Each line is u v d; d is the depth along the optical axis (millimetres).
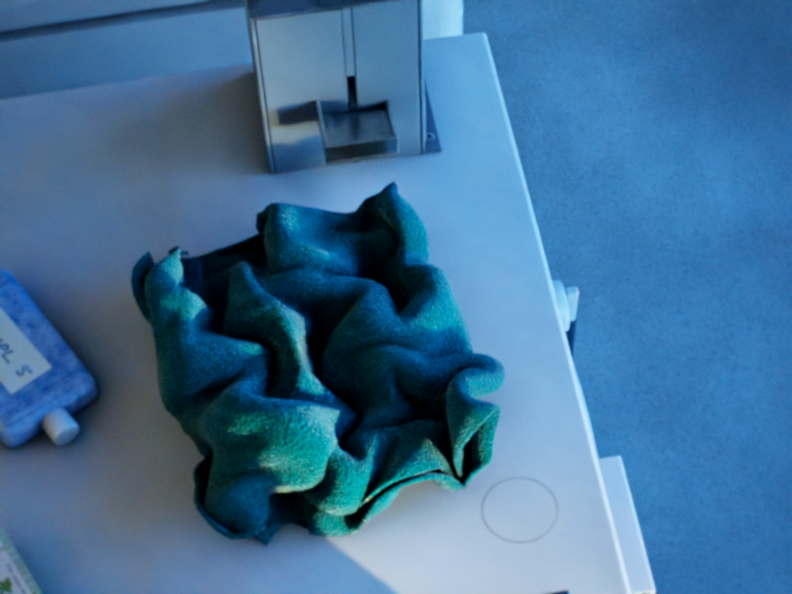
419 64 1517
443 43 1694
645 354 2503
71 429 1452
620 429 2440
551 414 1478
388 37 1478
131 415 1483
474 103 1655
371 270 1537
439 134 1636
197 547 1417
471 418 1382
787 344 2508
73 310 1540
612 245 2603
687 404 2459
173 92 1668
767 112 2732
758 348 2505
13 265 1566
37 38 1815
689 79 2768
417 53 1502
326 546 1417
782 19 2834
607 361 2498
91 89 1672
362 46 1483
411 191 1602
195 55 1880
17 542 1421
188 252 1570
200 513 1389
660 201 2644
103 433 1474
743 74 2773
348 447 1416
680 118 2727
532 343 1515
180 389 1437
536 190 2658
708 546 2342
